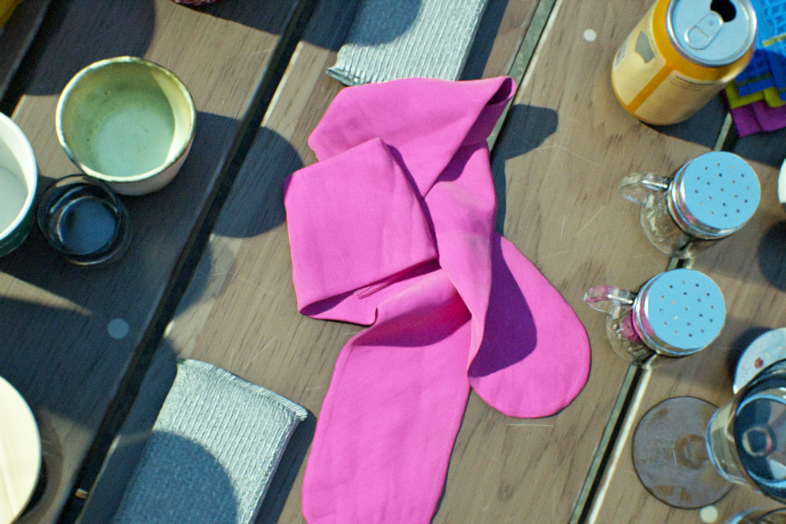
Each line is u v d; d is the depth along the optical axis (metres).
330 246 0.866
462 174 0.887
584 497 1.587
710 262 0.900
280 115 0.890
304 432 0.853
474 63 0.910
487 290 0.846
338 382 0.859
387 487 0.848
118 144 0.869
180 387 0.836
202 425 0.832
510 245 0.886
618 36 0.923
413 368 0.864
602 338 0.883
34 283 0.854
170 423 0.830
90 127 0.862
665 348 0.806
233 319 0.862
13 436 0.723
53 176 0.868
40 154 0.870
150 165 0.867
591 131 0.909
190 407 0.833
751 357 0.866
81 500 0.869
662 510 0.866
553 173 0.901
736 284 0.899
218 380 0.842
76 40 0.886
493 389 0.866
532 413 0.867
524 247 0.889
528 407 0.867
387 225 0.865
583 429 0.871
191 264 1.592
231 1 0.901
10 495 0.717
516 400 0.868
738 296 0.897
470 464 0.860
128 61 0.820
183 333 0.857
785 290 0.901
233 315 0.863
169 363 0.853
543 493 0.861
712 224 0.813
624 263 0.894
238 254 0.870
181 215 0.871
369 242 0.867
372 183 0.866
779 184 0.887
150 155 0.869
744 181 0.820
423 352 0.868
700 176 0.818
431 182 0.874
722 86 0.834
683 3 0.812
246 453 0.832
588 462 0.867
